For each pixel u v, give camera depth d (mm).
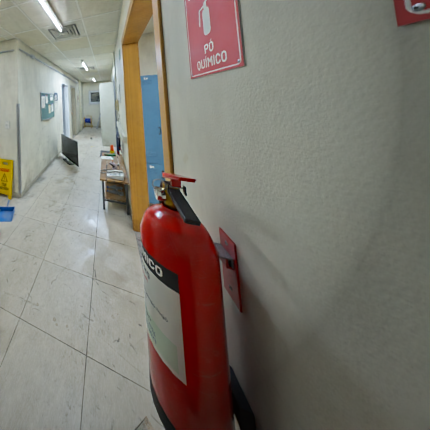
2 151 2716
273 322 238
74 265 1477
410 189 123
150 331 349
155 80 2231
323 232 175
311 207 185
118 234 1802
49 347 988
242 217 284
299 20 186
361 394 154
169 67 572
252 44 247
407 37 120
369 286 145
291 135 201
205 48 358
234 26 275
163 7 597
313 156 180
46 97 3830
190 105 442
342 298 163
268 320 246
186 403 291
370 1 136
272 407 247
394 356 134
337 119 160
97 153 4584
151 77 2251
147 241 349
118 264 1473
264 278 248
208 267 291
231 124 298
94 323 1088
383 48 131
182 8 456
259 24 234
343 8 152
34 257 1565
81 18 2116
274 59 216
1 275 1410
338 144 160
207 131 372
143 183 1825
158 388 330
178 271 302
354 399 159
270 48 220
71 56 3901
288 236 211
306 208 189
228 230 321
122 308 1162
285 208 213
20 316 1135
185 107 471
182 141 502
